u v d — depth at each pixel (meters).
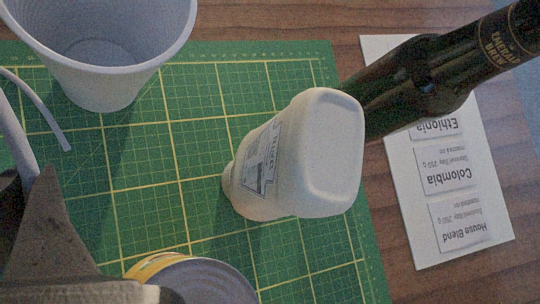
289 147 0.204
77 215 0.281
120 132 0.303
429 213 0.410
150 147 0.310
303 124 0.201
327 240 0.356
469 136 0.456
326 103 0.208
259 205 0.246
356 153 0.209
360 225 0.373
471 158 0.450
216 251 0.314
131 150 0.304
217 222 0.319
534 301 0.446
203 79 0.339
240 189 0.275
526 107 1.955
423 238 0.401
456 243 0.415
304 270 0.341
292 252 0.340
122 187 0.296
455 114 0.453
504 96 0.497
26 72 0.286
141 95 0.315
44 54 0.177
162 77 0.325
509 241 0.450
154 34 0.270
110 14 0.279
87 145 0.293
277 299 0.327
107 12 0.278
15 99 0.280
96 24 0.288
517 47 0.202
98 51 0.304
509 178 0.471
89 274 0.076
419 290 0.389
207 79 0.340
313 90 0.209
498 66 0.215
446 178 0.428
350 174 0.205
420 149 0.422
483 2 0.516
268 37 0.377
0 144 0.272
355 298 0.356
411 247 0.393
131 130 0.307
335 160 0.203
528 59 0.208
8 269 0.075
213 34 0.355
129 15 0.276
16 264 0.076
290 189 0.199
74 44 0.298
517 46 0.201
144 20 0.271
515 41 0.200
